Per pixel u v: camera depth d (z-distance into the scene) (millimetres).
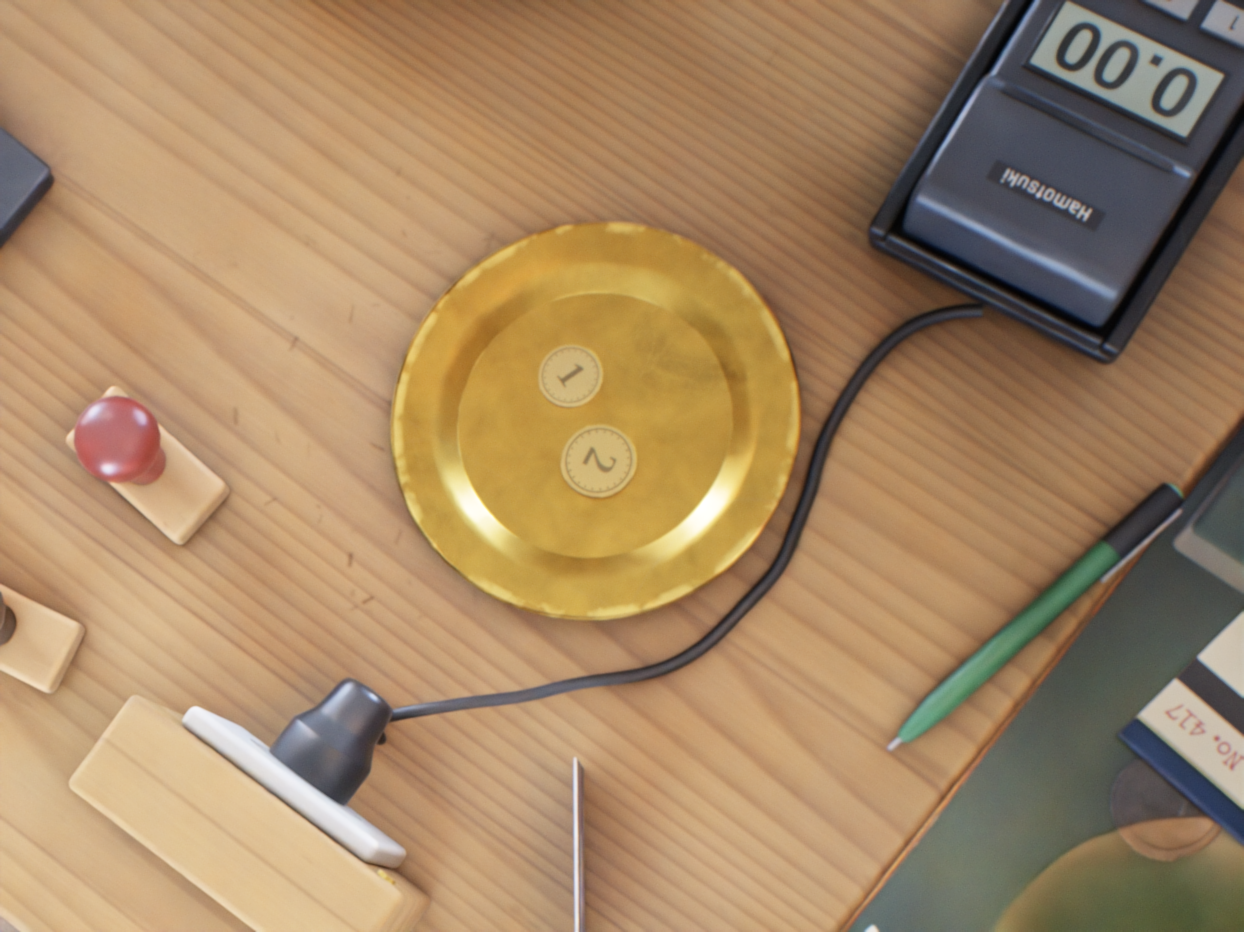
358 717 866
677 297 892
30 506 956
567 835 902
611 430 898
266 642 932
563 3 917
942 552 876
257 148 942
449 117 925
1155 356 862
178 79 950
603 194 910
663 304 897
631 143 909
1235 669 842
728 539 880
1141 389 863
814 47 895
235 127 944
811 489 883
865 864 877
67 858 946
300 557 930
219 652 936
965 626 873
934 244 851
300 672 928
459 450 912
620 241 894
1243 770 840
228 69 946
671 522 893
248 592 934
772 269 894
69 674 949
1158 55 820
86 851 944
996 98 814
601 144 911
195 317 944
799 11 897
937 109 884
